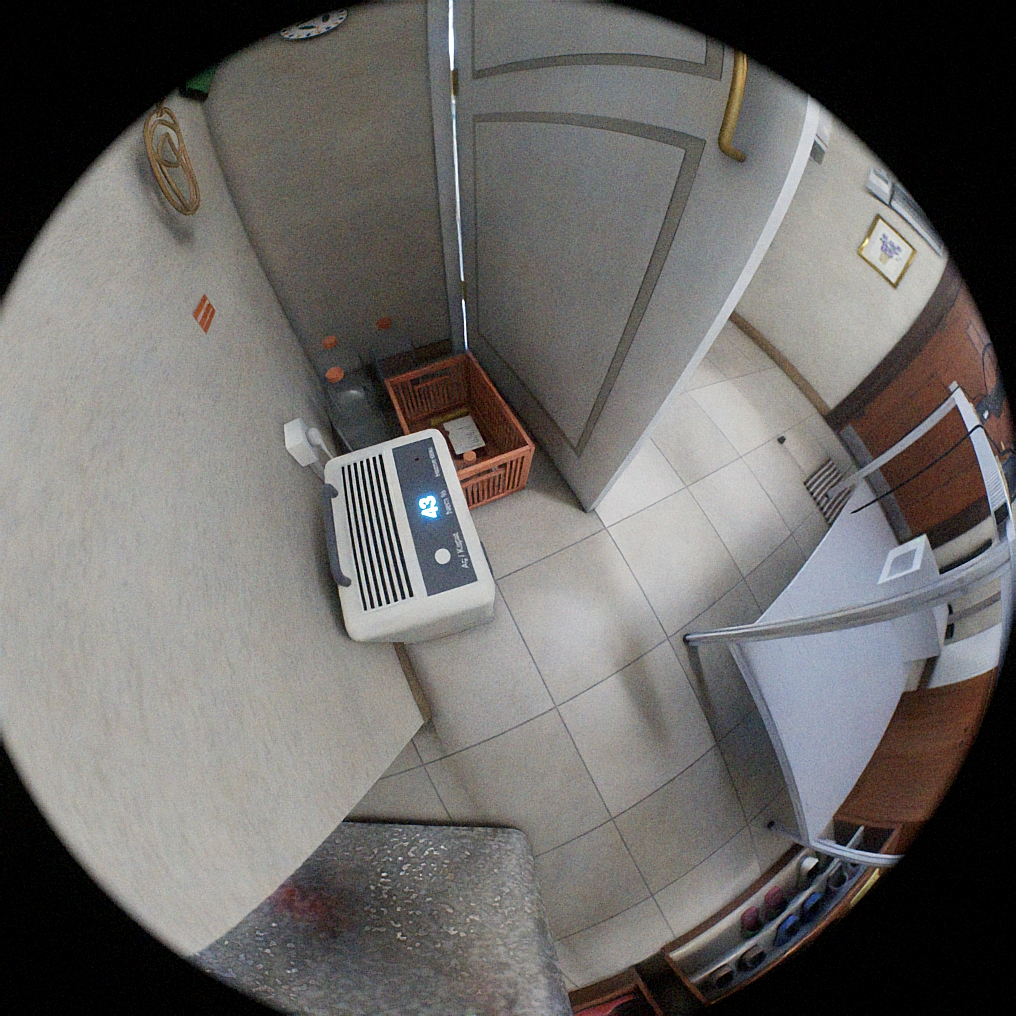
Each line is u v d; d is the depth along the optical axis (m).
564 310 0.597
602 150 0.267
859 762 0.372
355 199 0.575
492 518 0.951
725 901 0.381
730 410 1.176
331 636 0.434
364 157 0.468
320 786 0.227
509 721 0.722
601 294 0.479
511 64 0.194
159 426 0.199
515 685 0.760
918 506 0.722
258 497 0.374
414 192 0.623
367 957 0.143
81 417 0.103
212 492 0.271
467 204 0.666
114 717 0.079
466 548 0.391
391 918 0.244
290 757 0.216
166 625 0.155
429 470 0.437
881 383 0.769
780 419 1.182
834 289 0.784
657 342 0.433
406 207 0.659
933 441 0.539
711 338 0.358
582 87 0.182
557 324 0.645
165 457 0.203
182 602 0.181
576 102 0.216
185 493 0.224
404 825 0.565
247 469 0.364
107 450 0.131
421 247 0.802
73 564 0.087
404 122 0.406
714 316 0.316
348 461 0.439
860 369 0.871
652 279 0.369
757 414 1.180
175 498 0.208
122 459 0.147
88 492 0.109
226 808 0.118
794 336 1.189
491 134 0.398
